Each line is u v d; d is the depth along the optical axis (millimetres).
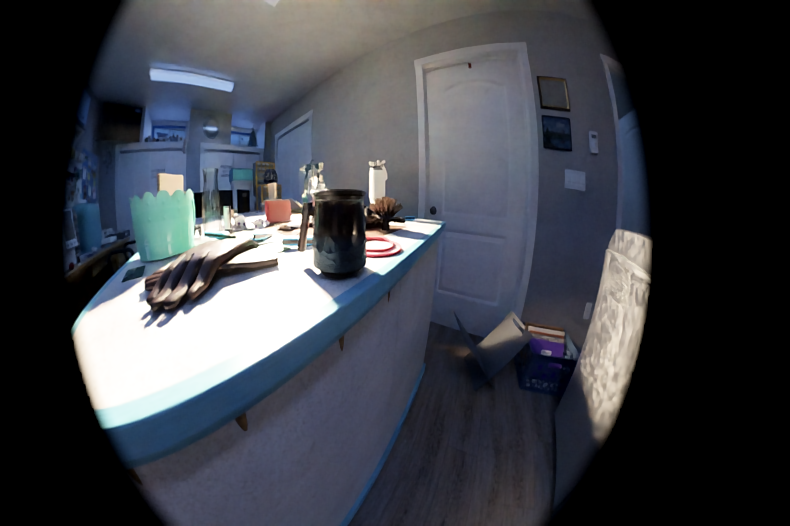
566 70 502
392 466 552
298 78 2012
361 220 243
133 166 1208
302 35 1325
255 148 3036
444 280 1477
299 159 2638
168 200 247
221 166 2533
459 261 1375
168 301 114
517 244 1033
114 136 764
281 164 3046
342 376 237
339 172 2082
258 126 3306
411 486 457
